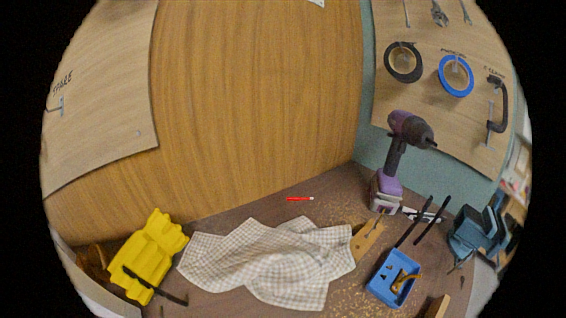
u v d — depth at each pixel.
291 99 0.292
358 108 0.454
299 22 0.217
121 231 0.144
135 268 0.076
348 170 0.467
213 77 0.190
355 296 0.128
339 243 0.207
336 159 0.484
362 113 0.461
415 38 0.187
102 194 0.107
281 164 0.347
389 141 0.399
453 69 0.132
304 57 0.264
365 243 0.191
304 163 0.394
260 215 0.290
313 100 0.327
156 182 0.189
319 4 0.207
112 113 0.094
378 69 0.341
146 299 0.059
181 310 0.085
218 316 0.097
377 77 0.355
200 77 0.177
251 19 0.170
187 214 0.247
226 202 0.297
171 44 0.122
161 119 0.165
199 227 0.242
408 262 0.147
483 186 0.112
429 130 0.133
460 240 0.107
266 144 0.302
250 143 0.279
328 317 0.105
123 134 0.119
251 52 0.204
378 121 0.406
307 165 0.404
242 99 0.235
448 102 0.186
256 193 0.337
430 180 0.289
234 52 0.189
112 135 0.104
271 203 0.326
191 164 0.223
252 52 0.205
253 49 0.203
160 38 0.104
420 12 0.115
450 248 0.124
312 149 0.391
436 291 0.069
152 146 0.160
